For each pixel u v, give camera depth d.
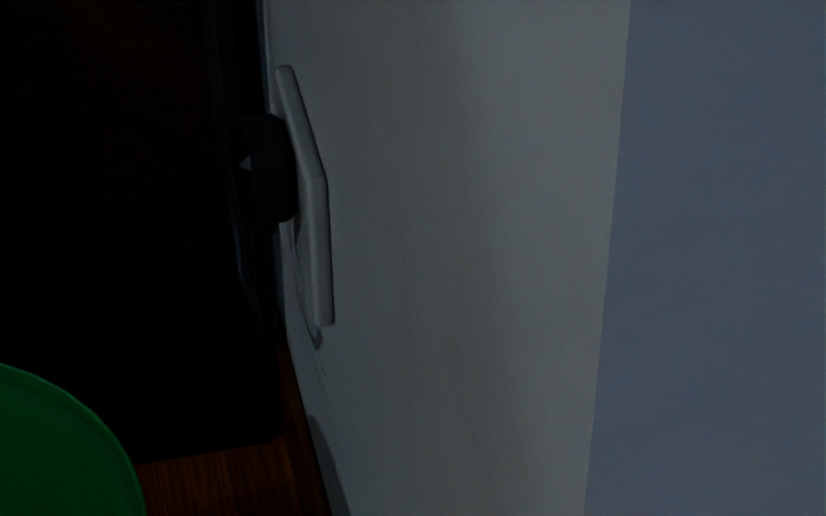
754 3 0.291
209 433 1.048
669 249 0.325
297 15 0.726
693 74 0.298
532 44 0.353
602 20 0.302
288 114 0.745
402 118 0.516
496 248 0.417
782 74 0.303
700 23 0.291
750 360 0.352
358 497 0.787
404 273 0.558
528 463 0.420
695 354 0.347
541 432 0.401
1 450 0.832
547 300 0.375
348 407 0.769
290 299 0.957
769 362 0.354
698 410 0.359
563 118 0.338
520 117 0.373
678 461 0.368
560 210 0.352
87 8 0.831
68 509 0.831
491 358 0.444
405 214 0.538
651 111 0.302
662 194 0.315
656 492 0.374
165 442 1.044
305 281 0.776
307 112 0.745
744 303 0.340
